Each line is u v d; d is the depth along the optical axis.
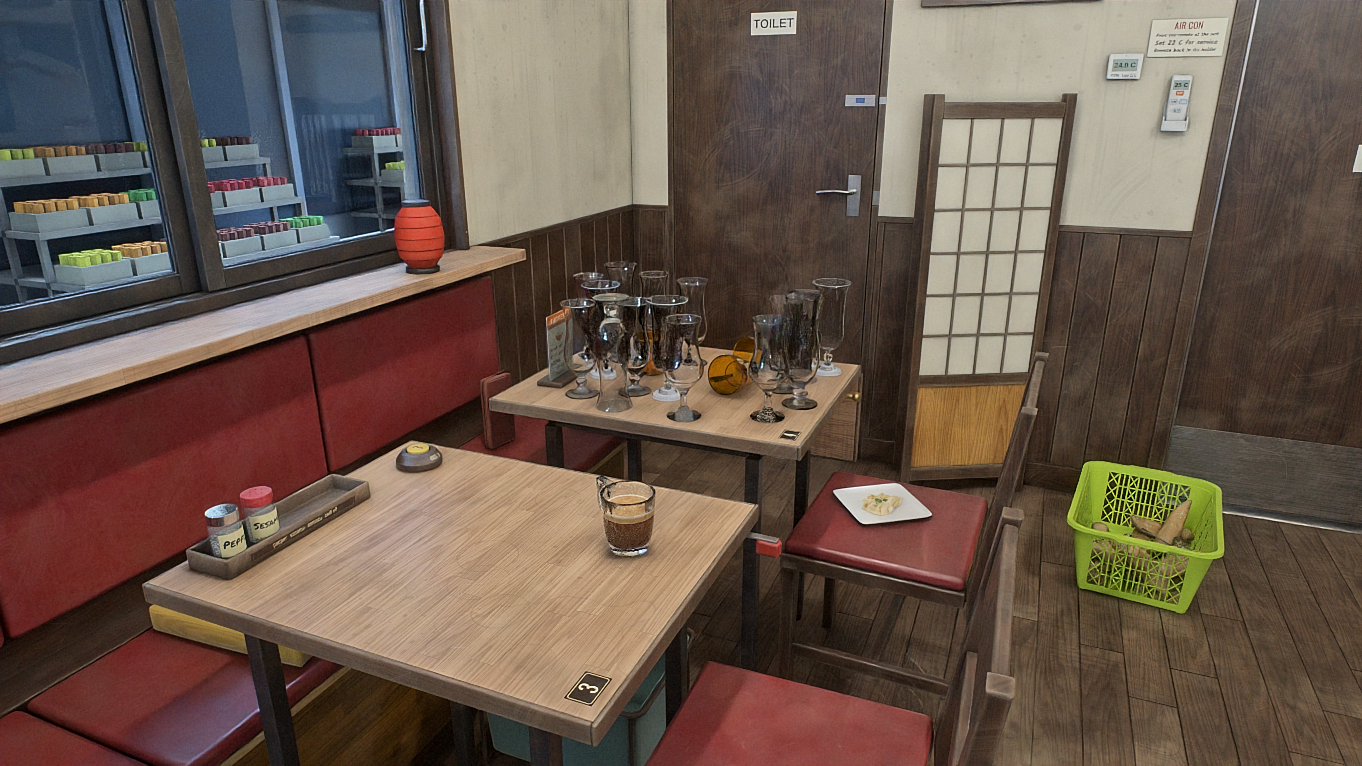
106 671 1.395
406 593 1.124
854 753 1.193
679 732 1.234
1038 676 2.029
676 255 3.291
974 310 2.740
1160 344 2.712
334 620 1.067
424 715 1.710
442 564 1.192
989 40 2.645
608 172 3.088
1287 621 2.234
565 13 2.696
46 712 1.310
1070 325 2.812
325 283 1.929
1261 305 2.623
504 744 1.738
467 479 1.455
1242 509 2.825
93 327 1.483
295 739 1.270
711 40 2.987
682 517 1.321
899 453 3.125
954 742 1.022
